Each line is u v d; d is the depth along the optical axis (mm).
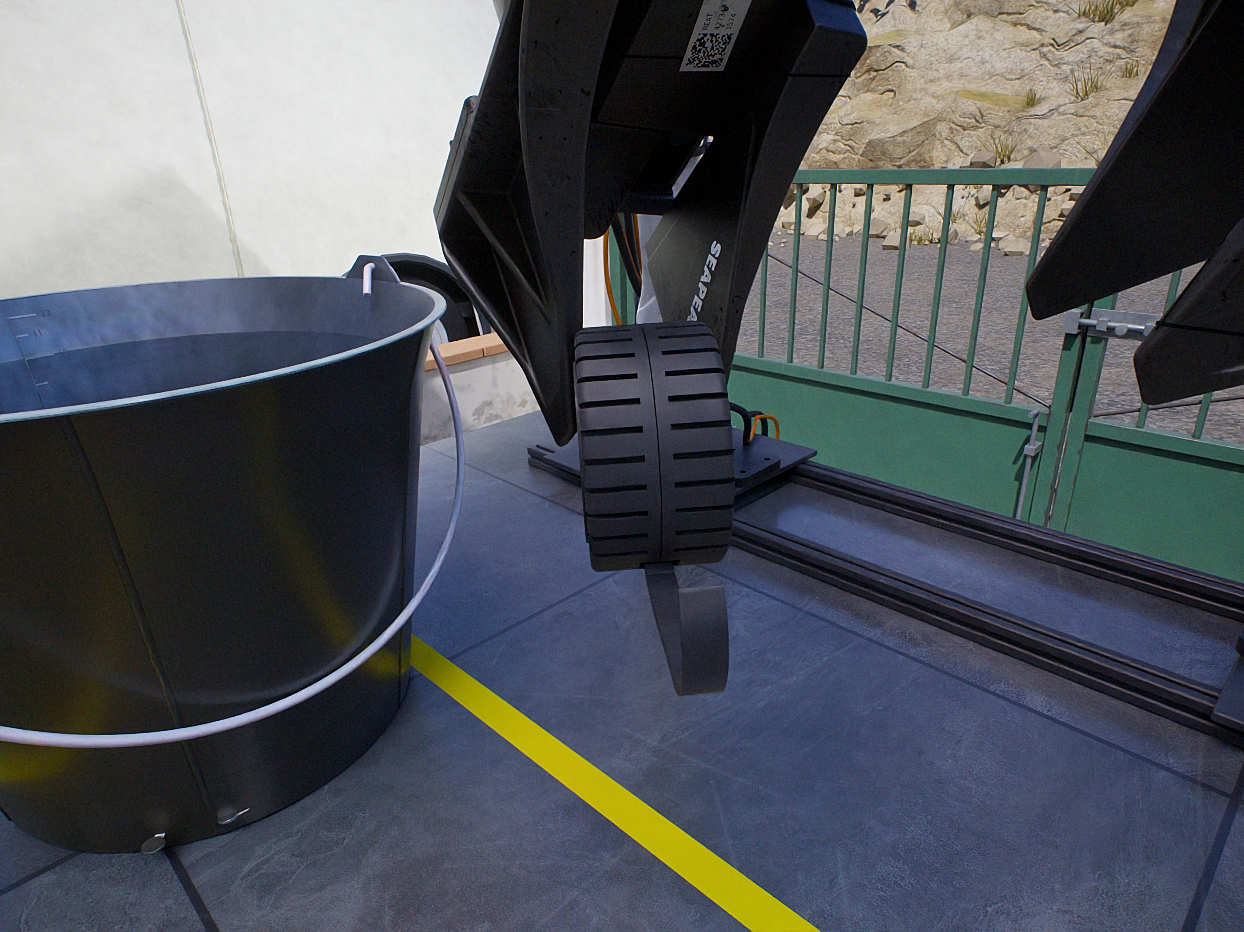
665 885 355
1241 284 151
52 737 306
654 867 364
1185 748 425
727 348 242
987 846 370
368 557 388
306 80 2808
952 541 651
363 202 3006
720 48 212
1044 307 232
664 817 391
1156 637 519
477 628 551
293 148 2820
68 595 299
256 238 2824
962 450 2042
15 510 277
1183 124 209
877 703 466
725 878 357
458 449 493
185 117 2614
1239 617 531
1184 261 222
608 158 241
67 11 2399
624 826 386
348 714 413
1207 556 1720
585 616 562
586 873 362
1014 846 369
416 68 3026
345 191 2957
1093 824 380
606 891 353
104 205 2534
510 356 3004
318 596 365
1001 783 405
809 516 702
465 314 3469
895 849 369
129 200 2570
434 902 350
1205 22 200
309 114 2832
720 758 428
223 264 2785
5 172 2369
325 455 339
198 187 2674
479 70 3172
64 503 281
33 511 279
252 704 362
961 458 2050
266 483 320
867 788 405
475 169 222
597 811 396
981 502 2046
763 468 715
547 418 234
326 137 2877
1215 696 435
